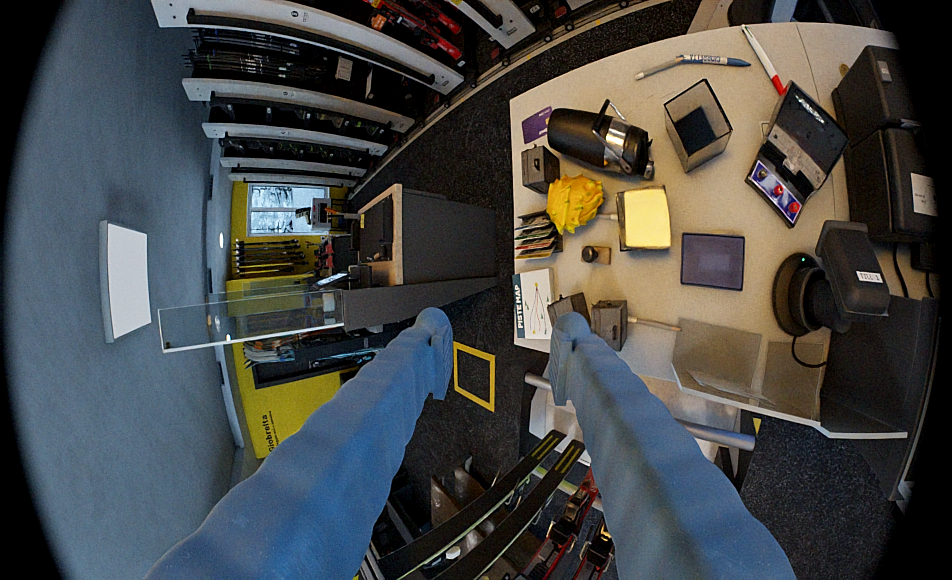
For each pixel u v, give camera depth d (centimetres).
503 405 170.6
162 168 91.3
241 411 269.8
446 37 165.0
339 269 274.5
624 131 29.5
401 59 138.0
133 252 60.5
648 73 28.9
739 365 22.6
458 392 210.5
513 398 163.2
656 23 71.0
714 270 25.3
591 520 116.4
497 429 176.5
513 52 135.0
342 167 313.2
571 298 38.6
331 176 360.4
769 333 18.7
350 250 152.3
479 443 193.6
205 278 209.5
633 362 37.0
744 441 39.0
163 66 59.0
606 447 7.1
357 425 6.5
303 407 365.9
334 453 5.2
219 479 152.9
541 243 46.1
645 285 35.0
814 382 11.7
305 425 6.1
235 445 236.5
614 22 87.0
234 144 188.7
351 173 338.4
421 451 278.8
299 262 371.5
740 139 19.9
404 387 10.1
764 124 16.1
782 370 16.6
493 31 118.7
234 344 278.9
